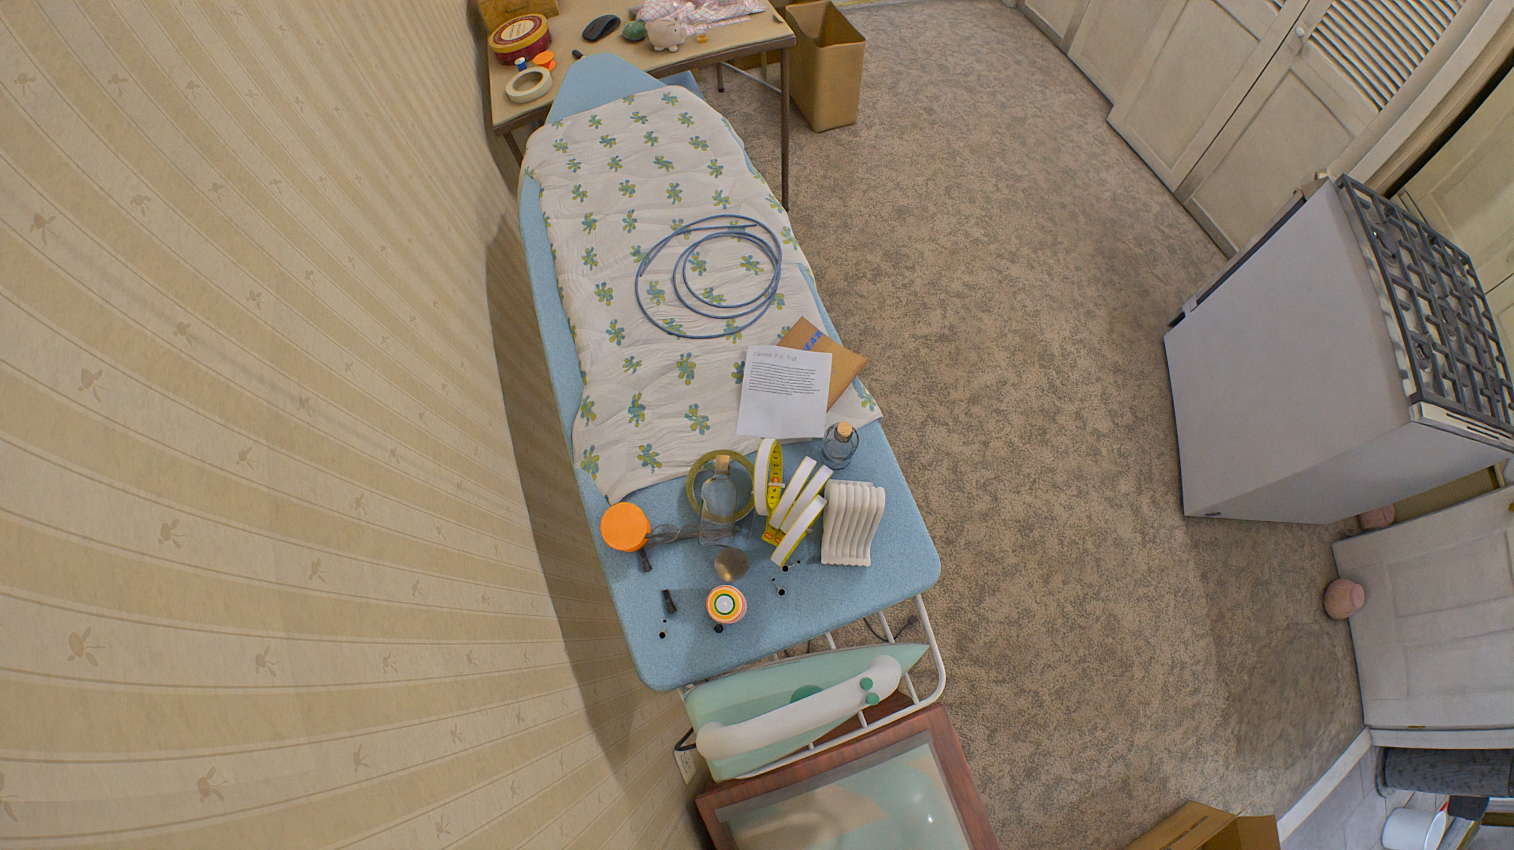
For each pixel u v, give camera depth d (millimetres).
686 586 648
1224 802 1253
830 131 2000
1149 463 1600
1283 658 1386
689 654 624
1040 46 2238
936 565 659
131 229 171
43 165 89
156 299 196
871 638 1463
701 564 656
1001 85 2118
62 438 117
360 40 520
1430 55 621
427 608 437
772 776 902
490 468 701
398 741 319
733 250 788
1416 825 930
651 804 764
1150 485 1579
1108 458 1607
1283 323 1105
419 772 324
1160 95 1722
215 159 253
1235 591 1466
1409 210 1015
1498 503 733
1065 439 1626
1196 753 1316
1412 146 840
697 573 653
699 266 780
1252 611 1443
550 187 825
